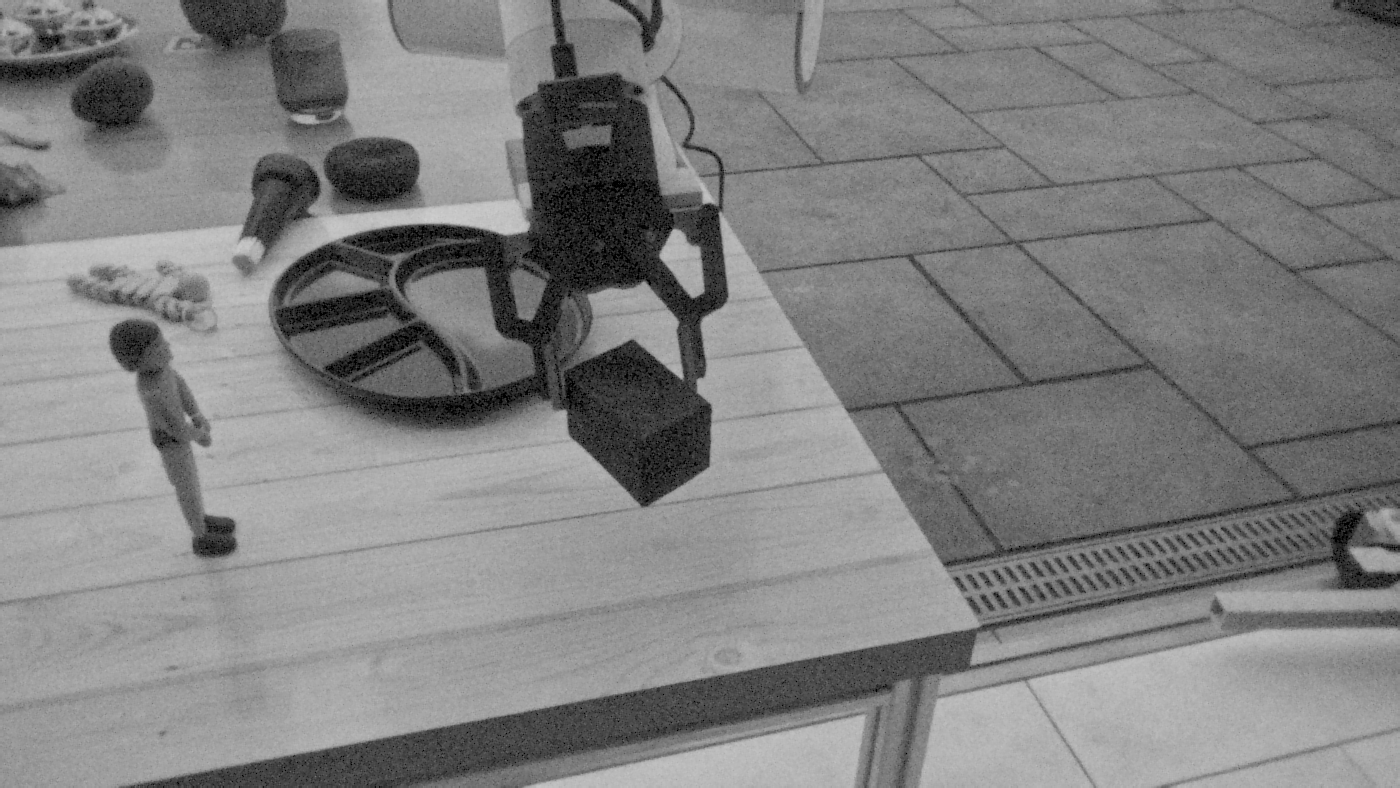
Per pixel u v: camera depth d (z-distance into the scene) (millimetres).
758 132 3270
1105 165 3096
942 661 603
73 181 1062
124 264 898
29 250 942
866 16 4306
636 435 586
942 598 611
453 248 917
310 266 899
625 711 562
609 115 544
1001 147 3208
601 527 657
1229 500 1881
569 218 625
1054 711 1503
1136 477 1930
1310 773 1425
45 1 1377
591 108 542
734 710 583
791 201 2869
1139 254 2641
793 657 574
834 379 2177
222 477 691
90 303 869
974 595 1685
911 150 3169
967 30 4169
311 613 596
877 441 2008
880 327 2345
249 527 653
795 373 798
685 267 931
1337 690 1539
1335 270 2587
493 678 560
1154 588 1703
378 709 543
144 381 568
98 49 1317
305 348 802
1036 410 2096
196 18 1373
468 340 814
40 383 776
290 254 942
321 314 835
